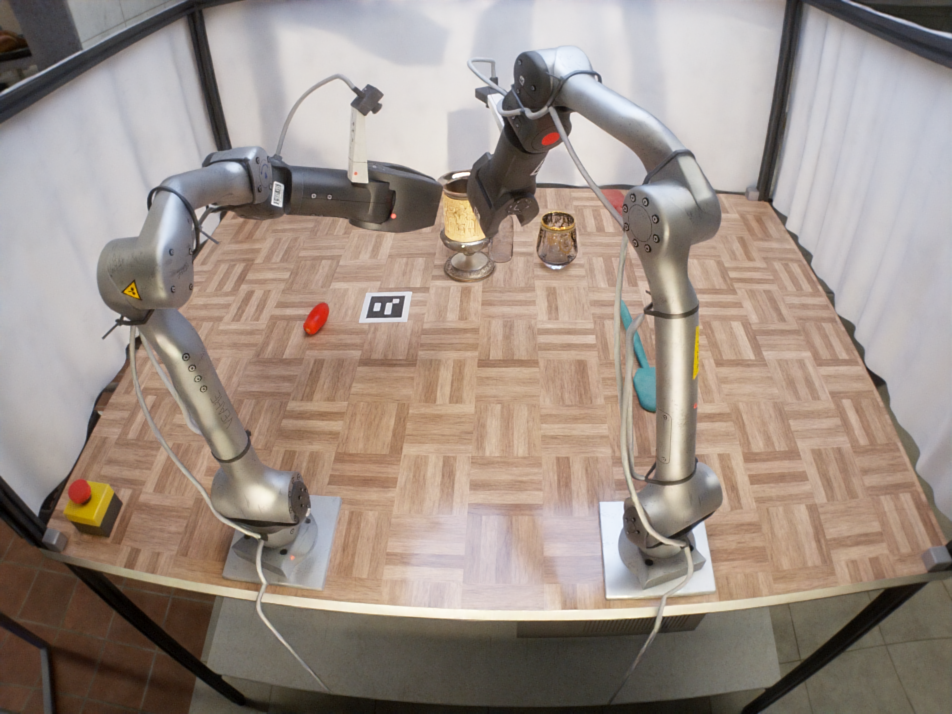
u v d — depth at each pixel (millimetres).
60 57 937
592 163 1459
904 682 1274
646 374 985
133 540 792
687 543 684
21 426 776
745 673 1189
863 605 1462
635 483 841
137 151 1109
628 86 1323
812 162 1189
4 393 738
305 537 772
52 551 767
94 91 917
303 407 986
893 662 1317
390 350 1080
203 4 1165
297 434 943
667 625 1265
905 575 665
